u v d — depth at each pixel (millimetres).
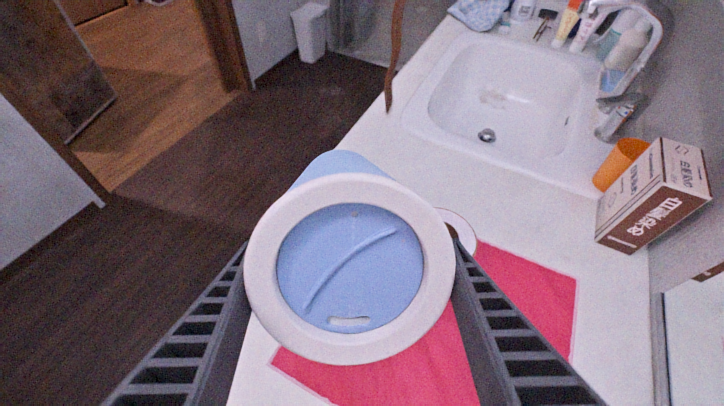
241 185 1614
